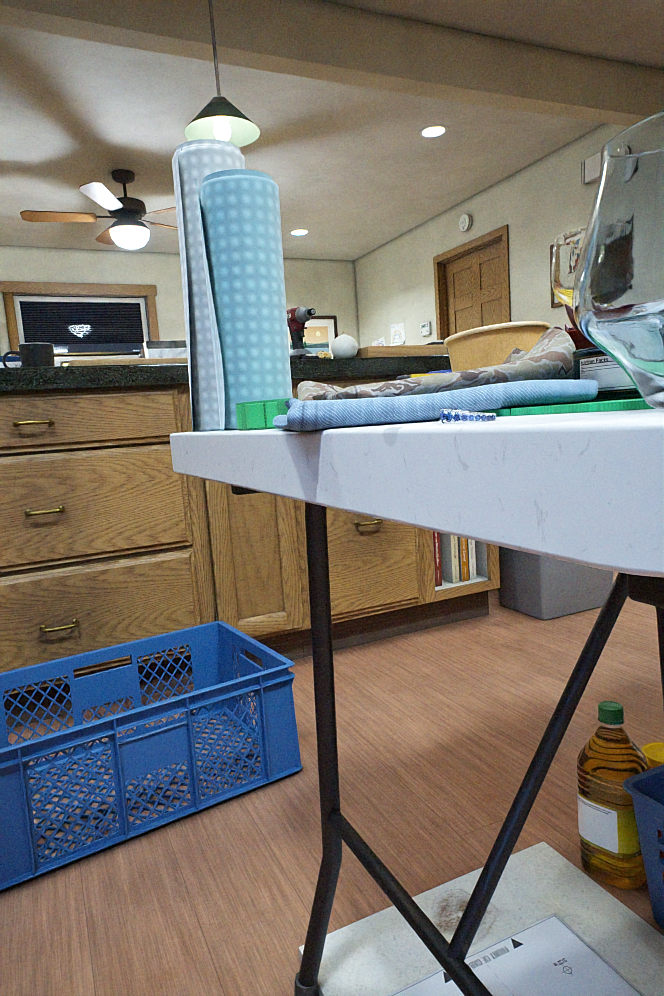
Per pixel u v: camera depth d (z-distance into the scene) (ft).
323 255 23.158
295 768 4.628
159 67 10.502
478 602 7.737
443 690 5.814
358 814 4.118
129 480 5.660
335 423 1.216
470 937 1.941
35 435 5.325
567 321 15.412
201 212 2.184
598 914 3.152
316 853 3.786
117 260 20.863
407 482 0.965
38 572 5.451
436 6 9.456
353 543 6.633
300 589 6.430
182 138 13.070
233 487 2.499
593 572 7.677
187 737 4.200
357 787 4.411
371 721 5.328
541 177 15.651
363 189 16.699
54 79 10.678
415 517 0.957
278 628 6.365
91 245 20.038
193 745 4.226
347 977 2.897
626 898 3.311
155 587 5.832
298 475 1.351
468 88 10.222
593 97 11.256
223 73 10.793
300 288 23.499
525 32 10.289
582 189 14.621
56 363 6.602
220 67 10.610
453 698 5.642
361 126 13.085
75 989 3.017
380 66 9.576
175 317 21.754
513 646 6.746
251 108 12.028
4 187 15.055
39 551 5.410
